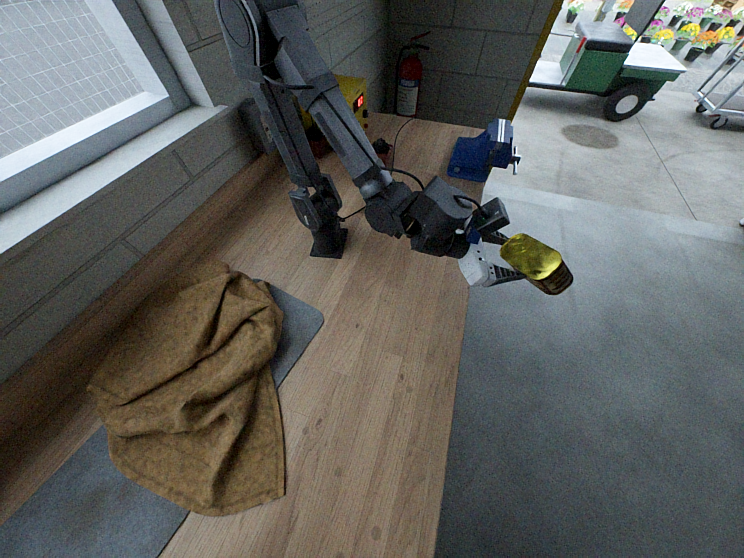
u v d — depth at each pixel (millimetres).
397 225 371
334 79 313
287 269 581
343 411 415
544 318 1484
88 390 417
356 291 548
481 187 760
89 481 360
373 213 385
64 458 377
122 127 488
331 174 795
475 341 1402
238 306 472
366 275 572
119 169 445
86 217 425
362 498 353
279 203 714
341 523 338
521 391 1255
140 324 479
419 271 579
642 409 1212
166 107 551
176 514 341
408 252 612
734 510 1007
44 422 404
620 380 1287
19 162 399
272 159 797
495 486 1045
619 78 2705
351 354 469
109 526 334
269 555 321
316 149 818
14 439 391
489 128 717
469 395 1243
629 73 2553
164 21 472
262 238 636
